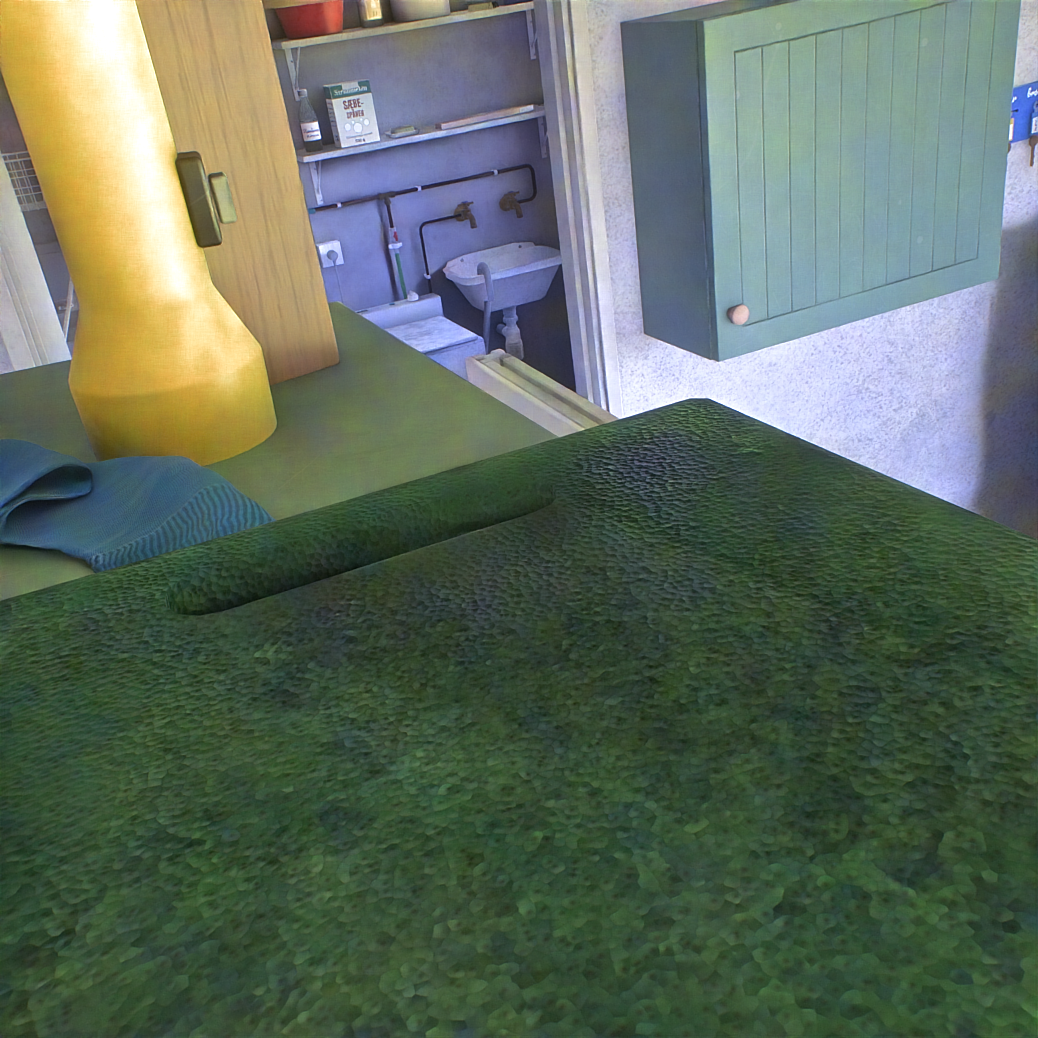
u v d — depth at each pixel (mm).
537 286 4747
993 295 2511
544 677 227
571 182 2057
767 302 1986
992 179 2092
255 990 167
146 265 406
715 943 164
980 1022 149
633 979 160
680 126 1891
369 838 192
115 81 386
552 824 189
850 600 238
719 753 200
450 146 4644
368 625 254
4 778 222
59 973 176
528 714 217
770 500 284
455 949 168
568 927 169
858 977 156
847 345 2399
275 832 197
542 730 212
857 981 156
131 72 390
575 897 174
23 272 1827
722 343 1975
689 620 239
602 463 318
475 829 190
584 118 1987
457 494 313
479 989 162
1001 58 2012
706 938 165
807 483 290
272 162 477
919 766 191
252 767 214
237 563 294
